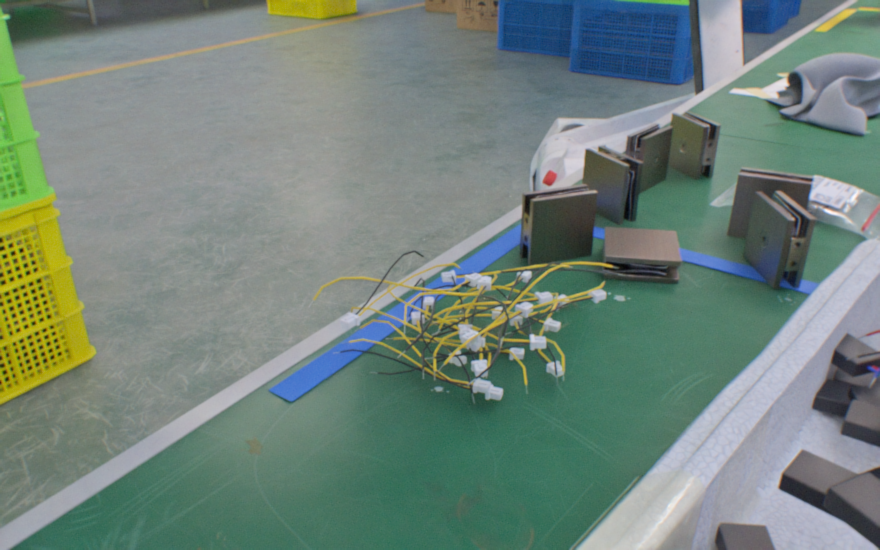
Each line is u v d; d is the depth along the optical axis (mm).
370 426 386
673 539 238
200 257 2303
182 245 2384
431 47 5286
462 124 3550
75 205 2708
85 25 6460
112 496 344
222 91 4226
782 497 307
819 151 765
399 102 3938
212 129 3550
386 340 459
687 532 248
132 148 3305
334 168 3021
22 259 1647
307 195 2758
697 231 595
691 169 702
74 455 1496
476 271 538
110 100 4085
